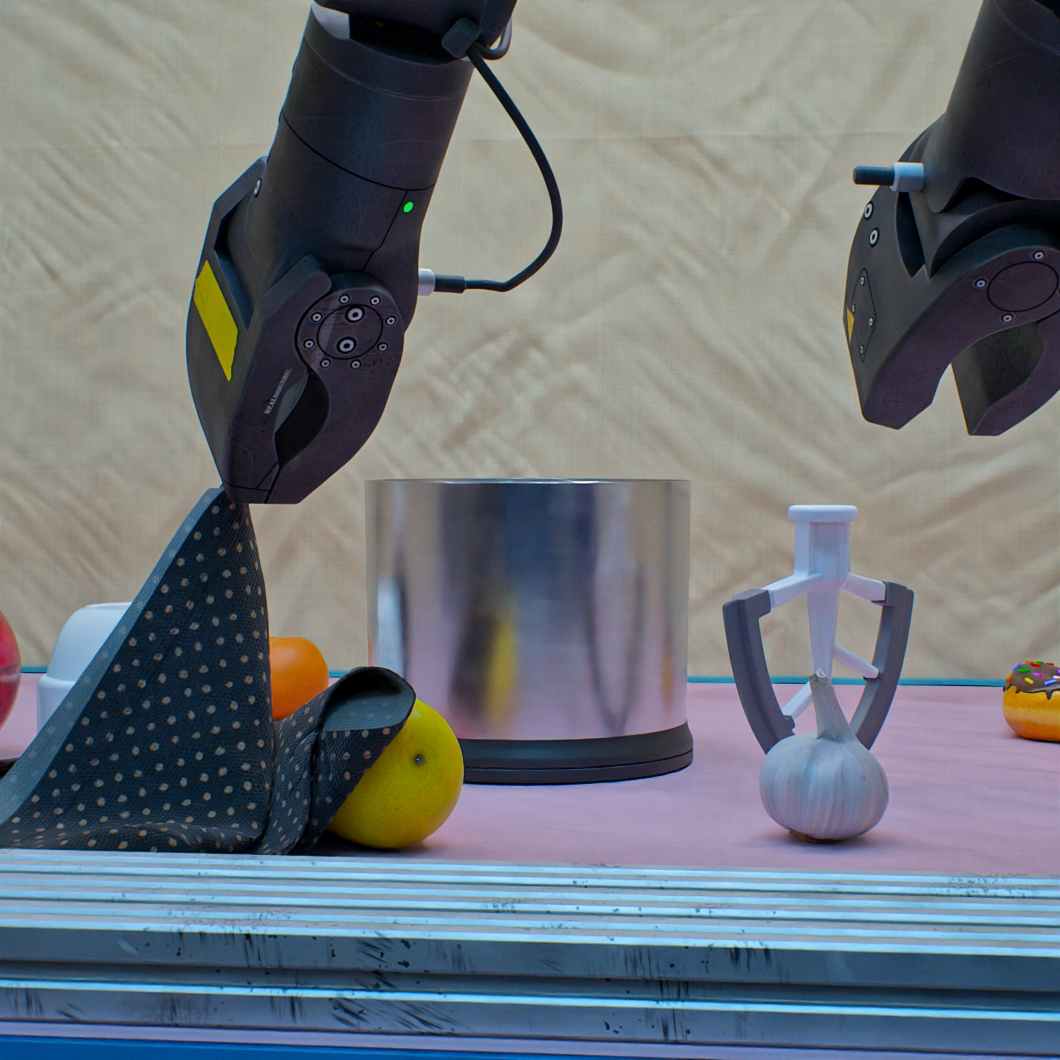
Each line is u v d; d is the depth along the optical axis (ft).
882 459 5.129
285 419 2.922
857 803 2.995
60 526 5.413
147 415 5.368
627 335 5.218
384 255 2.736
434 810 2.937
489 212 5.233
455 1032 2.035
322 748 2.913
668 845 3.034
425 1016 2.037
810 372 5.163
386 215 2.685
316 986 2.067
